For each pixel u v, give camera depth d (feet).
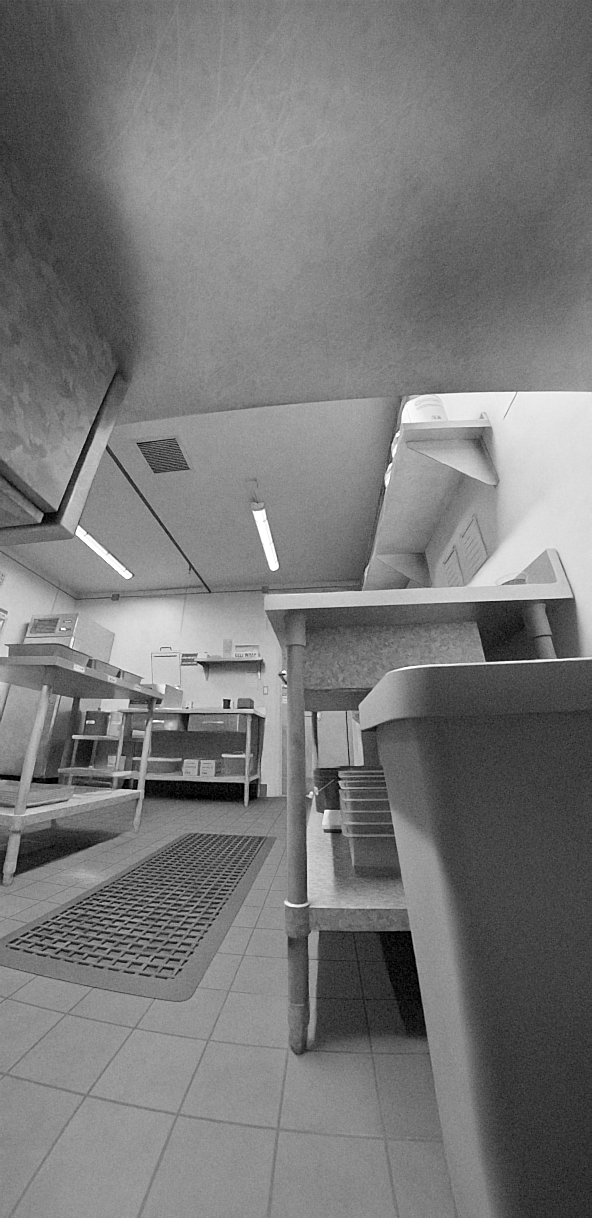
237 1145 1.114
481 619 2.807
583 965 0.713
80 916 3.037
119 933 2.764
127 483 9.315
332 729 19.197
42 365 0.608
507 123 0.452
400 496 4.625
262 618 14.668
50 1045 1.524
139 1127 1.160
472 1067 0.693
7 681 5.903
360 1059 1.551
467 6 0.360
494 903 0.790
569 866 0.795
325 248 0.655
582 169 0.492
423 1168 1.027
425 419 3.627
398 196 0.565
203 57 0.398
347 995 2.092
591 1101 0.613
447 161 0.508
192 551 12.725
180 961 2.421
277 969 2.405
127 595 15.906
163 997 2.020
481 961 0.751
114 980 2.133
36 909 3.082
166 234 0.623
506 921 0.773
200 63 0.403
